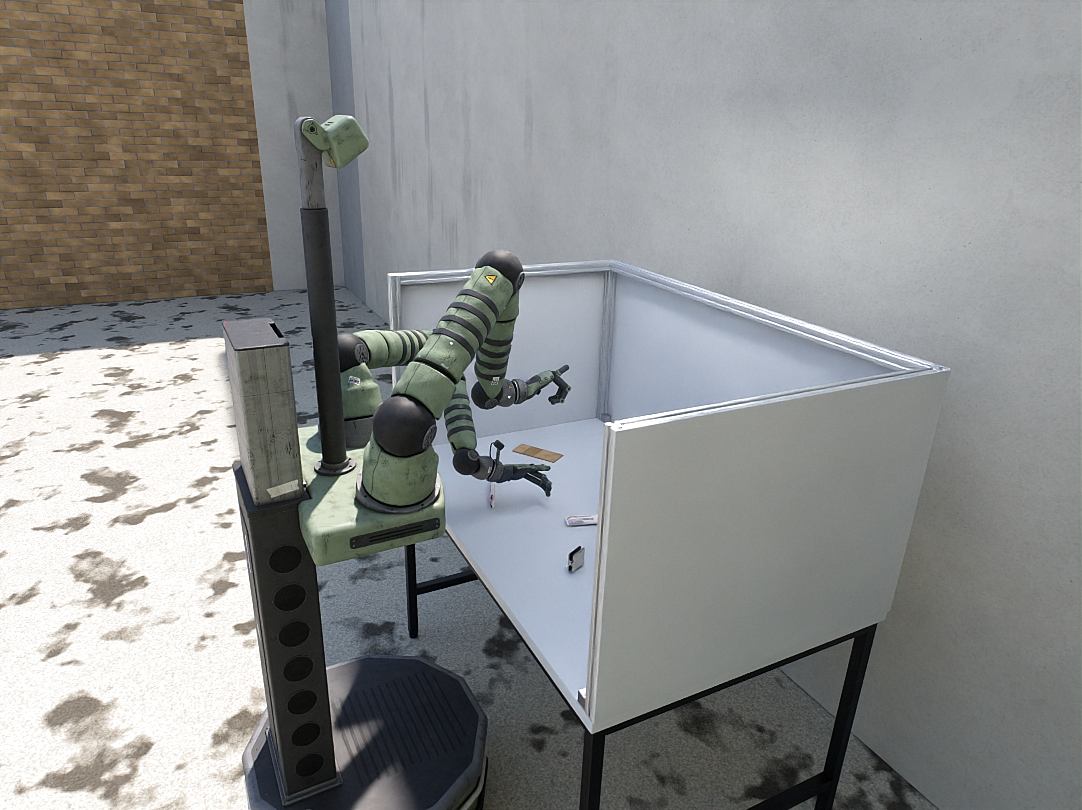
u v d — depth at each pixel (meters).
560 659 1.501
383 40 5.590
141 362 5.456
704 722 2.326
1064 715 1.700
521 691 2.428
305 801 1.720
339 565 3.075
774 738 2.274
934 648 1.988
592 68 3.079
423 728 1.935
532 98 3.589
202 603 2.810
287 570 1.511
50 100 6.362
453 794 1.755
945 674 1.969
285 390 1.396
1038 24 1.543
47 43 6.222
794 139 2.170
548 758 2.176
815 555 1.475
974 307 1.754
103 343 5.867
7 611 2.730
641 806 2.033
